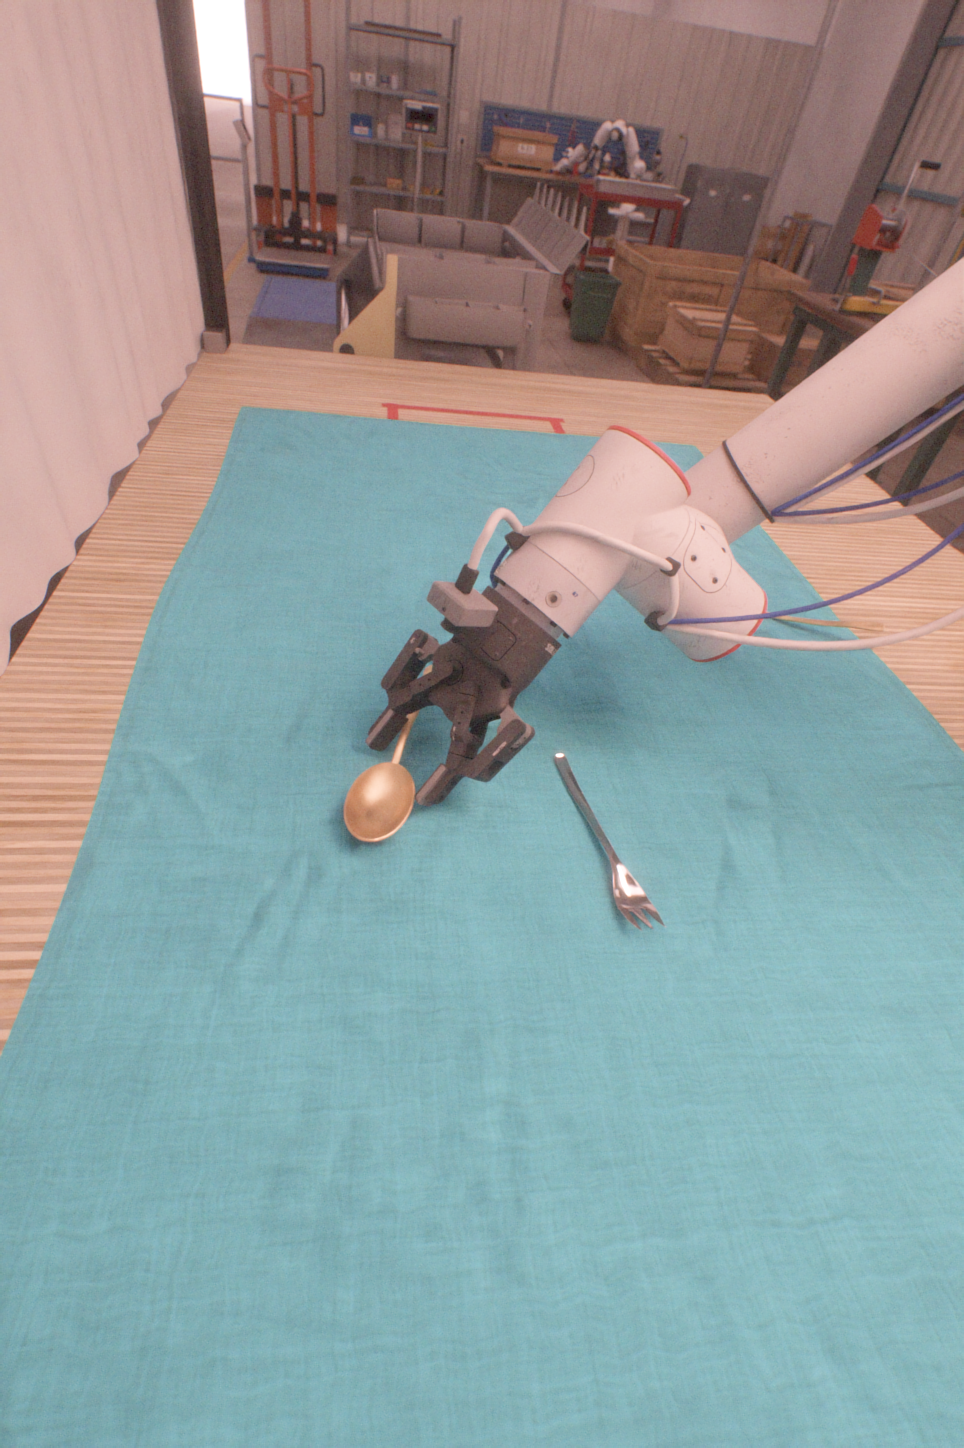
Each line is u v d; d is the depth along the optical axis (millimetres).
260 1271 330
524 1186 368
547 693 677
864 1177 391
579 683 689
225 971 436
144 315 1027
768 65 6771
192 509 870
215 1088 386
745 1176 384
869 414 516
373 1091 394
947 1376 331
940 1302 352
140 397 988
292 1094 388
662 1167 383
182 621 696
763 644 511
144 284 1015
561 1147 384
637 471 473
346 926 469
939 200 6003
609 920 496
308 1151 369
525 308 1460
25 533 668
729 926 504
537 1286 338
